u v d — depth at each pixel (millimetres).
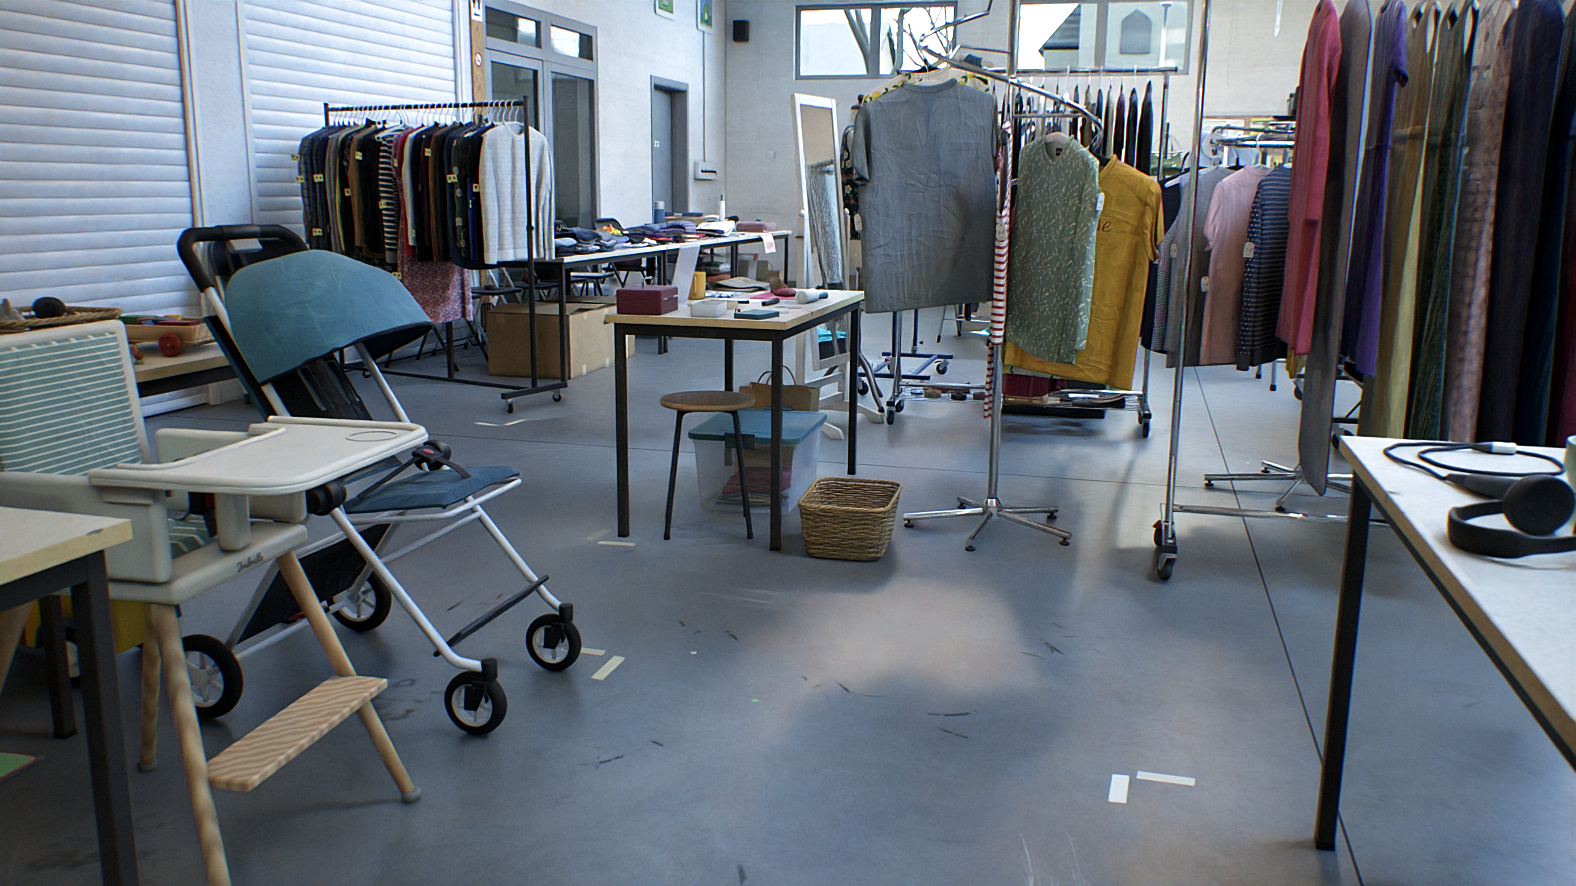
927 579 3700
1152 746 2606
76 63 5521
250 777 1862
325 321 2565
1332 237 3531
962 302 4050
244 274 2651
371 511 2628
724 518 4353
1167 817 2312
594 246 7399
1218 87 12644
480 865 2125
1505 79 3227
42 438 1959
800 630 3264
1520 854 2195
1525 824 2300
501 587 3586
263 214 6768
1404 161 3413
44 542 1414
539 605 3436
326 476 1807
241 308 2592
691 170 13123
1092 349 3941
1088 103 5575
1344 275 3337
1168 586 3658
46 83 5379
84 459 2040
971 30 13180
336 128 6768
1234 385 7443
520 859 2145
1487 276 3323
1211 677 2978
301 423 2177
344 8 7346
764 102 13919
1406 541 1677
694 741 2607
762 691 2868
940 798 2375
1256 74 12528
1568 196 3412
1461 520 1441
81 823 2249
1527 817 2326
